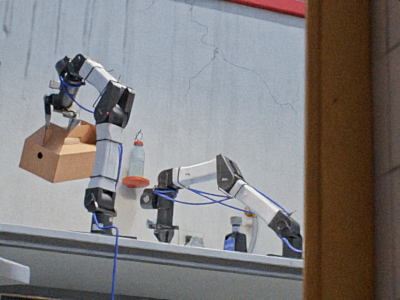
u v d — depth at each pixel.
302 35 4.620
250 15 4.546
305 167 0.804
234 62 4.433
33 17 4.132
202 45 4.398
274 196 4.291
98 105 2.685
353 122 0.799
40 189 3.906
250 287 3.047
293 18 4.632
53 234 2.479
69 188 3.952
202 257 2.618
